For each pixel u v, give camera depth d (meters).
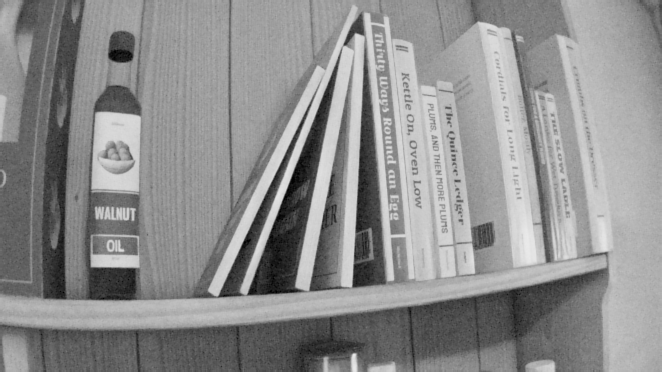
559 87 0.612
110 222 0.426
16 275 0.306
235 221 0.438
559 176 0.579
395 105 0.486
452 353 0.704
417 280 0.465
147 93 0.591
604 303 0.594
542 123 0.584
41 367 0.464
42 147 0.336
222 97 0.634
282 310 0.390
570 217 0.585
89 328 0.323
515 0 0.767
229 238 0.412
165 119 0.595
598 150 0.600
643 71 1.262
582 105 0.602
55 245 0.378
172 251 0.567
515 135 0.567
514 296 0.777
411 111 0.502
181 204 0.583
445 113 0.511
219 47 0.647
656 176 1.162
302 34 0.707
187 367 0.544
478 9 0.868
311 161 0.466
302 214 0.445
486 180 0.574
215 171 0.610
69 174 0.529
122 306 0.337
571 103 0.592
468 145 0.609
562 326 0.665
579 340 0.627
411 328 0.685
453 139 0.509
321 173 0.437
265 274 0.523
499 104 0.565
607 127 1.060
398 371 0.660
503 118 0.563
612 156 1.045
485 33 0.583
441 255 0.476
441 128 0.509
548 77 0.632
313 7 0.726
